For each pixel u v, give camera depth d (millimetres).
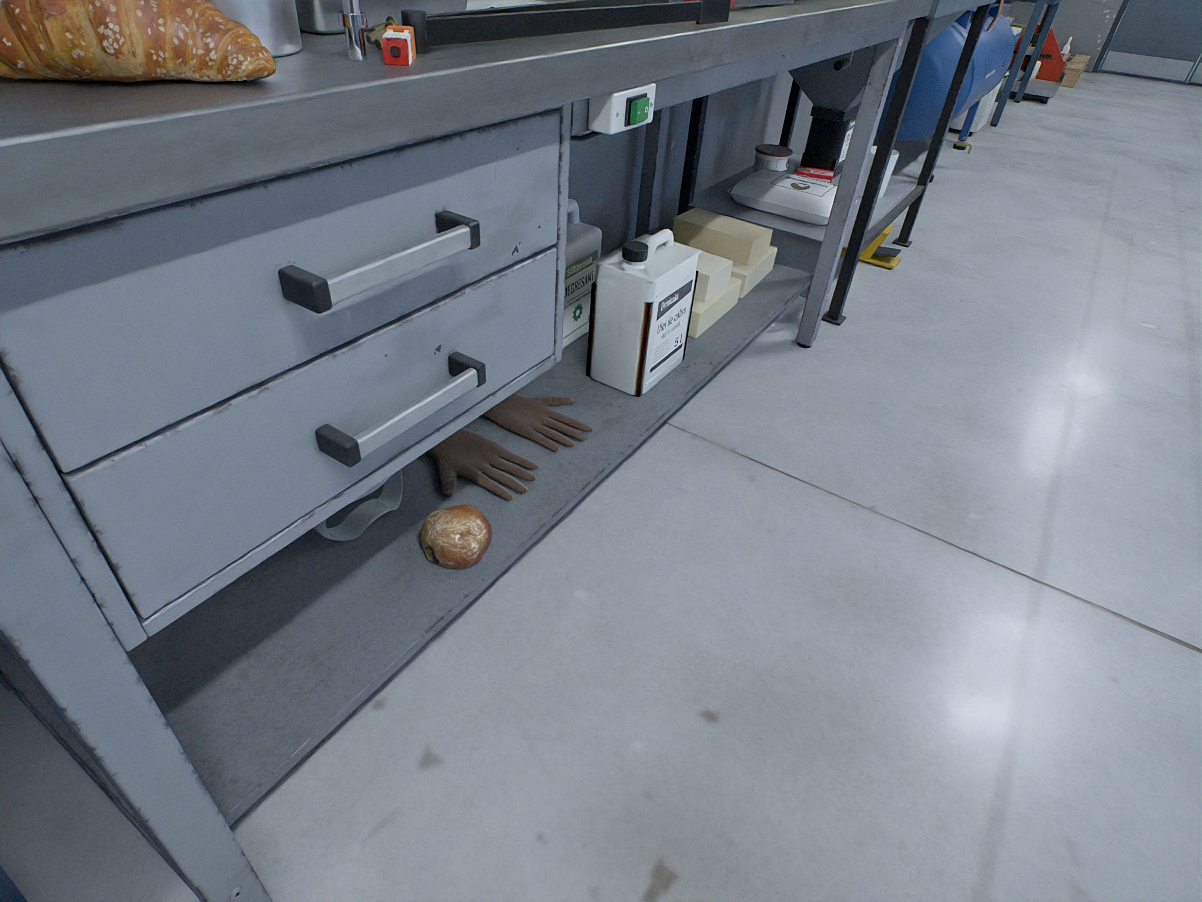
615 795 927
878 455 1571
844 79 1993
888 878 866
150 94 359
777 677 1088
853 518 1396
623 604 1185
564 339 1439
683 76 782
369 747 958
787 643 1141
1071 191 3397
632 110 658
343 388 535
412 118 454
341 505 585
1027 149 4047
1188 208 3291
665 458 1513
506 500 1081
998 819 933
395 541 997
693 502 1404
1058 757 1011
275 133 380
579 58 572
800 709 1046
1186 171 3866
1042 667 1135
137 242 371
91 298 363
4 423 352
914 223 2867
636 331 1254
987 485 1508
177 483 447
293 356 484
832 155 2443
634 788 936
